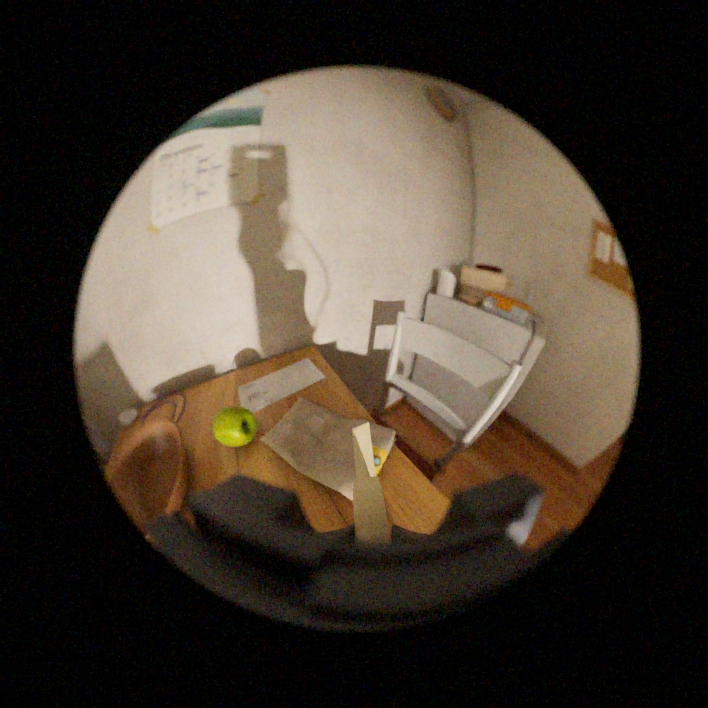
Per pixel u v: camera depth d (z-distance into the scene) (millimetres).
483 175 466
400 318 430
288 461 197
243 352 418
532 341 367
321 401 322
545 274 469
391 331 743
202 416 253
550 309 504
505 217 527
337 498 163
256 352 443
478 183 530
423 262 654
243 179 196
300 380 375
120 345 143
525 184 294
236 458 194
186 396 294
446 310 675
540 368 630
